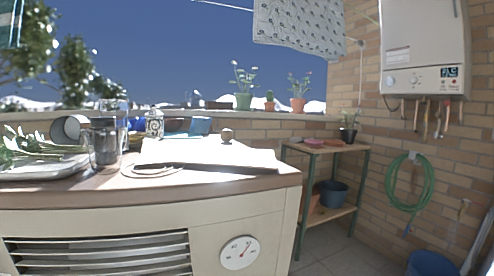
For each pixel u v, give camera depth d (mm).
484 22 496
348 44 1349
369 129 1251
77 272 226
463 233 645
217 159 389
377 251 1211
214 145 557
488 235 526
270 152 504
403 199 1003
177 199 266
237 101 1178
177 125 849
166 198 259
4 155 203
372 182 1230
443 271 664
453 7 471
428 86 656
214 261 315
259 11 591
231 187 299
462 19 466
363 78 1264
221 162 357
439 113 741
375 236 1173
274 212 348
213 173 326
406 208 916
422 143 901
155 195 252
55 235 198
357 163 1359
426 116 810
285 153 1268
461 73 516
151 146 477
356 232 1335
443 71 584
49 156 254
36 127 681
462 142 688
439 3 527
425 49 639
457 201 700
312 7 684
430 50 618
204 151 465
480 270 472
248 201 319
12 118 605
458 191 699
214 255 312
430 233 818
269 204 339
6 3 273
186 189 269
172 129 845
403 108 959
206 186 282
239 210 315
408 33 697
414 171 945
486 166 574
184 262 299
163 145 511
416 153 912
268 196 334
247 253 331
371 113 1228
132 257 267
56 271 214
